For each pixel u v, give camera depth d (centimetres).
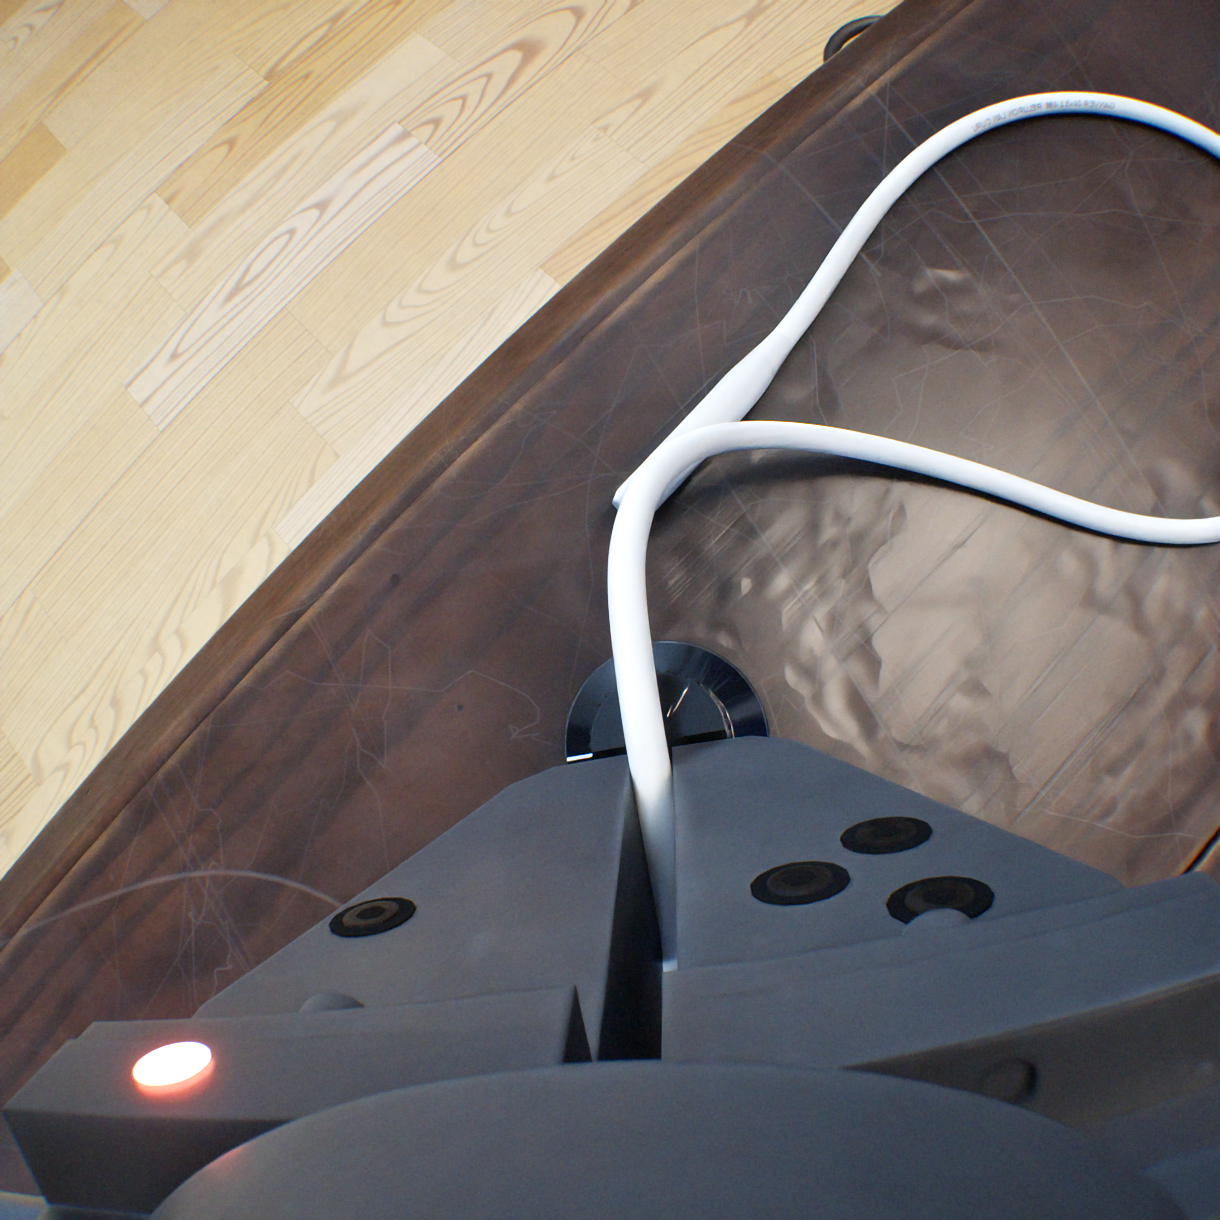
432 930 8.5
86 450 76.7
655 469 14.7
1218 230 19.3
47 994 19.4
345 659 19.8
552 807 11.4
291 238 77.5
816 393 19.6
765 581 19.2
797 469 19.4
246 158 79.4
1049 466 19.0
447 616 19.7
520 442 20.0
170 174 80.1
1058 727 18.2
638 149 75.6
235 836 19.5
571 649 19.4
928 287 19.7
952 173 20.0
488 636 19.5
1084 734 18.2
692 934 7.6
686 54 76.7
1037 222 19.7
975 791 18.2
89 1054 5.5
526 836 10.6
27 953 19.5
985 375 19.3
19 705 74.1
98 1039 5.7
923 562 18.9
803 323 19.1
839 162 20.3
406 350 74.9
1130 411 18.9
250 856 19.4
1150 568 18.5
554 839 10.3
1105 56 20.2
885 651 18.8
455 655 19.6
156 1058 5.3
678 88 76.2
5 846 72.6
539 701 19.3
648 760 12.0
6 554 76.2
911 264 19.8
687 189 21.5
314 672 19.8
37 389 78.2
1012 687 18.4
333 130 78.8
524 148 76.6
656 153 75.4
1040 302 19.5
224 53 81.7
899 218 20.0
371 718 19.5
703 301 20.1
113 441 76.5
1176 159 19.6
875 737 18.6
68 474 76.6
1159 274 19.3
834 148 20.4
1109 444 18.9
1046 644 18.5
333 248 77.0
